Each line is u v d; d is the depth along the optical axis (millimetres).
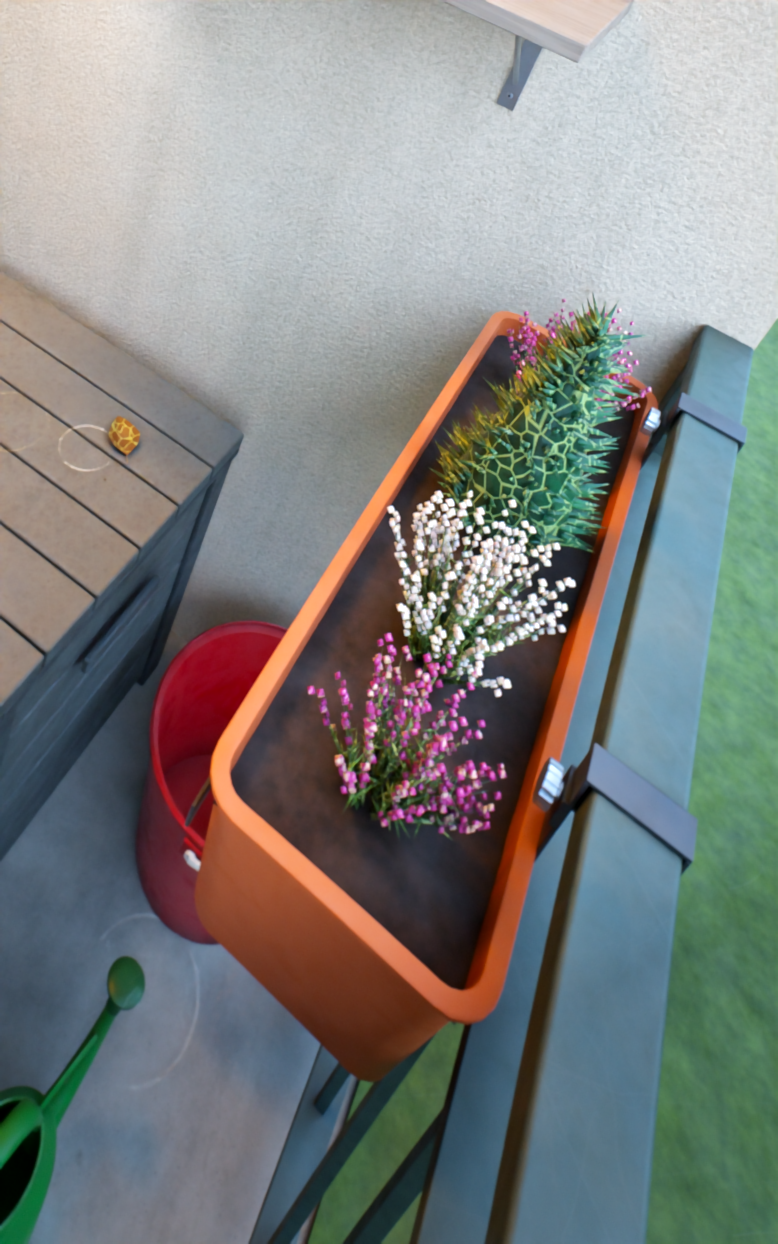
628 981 482
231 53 1178
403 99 1083
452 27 1026
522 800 623
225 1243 1118
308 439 1331
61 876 1316
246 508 1439
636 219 999
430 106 1070
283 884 564
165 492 1188
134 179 1329
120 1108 1169
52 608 1029
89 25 1274
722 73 913
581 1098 443
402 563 641
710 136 937
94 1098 1169
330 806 596
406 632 652
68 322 1387
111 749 1452
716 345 968
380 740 618
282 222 1227
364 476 1303
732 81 911
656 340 1034
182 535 1312
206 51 1195
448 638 661
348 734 583
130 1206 1117
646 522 762
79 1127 1149
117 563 1091
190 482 1210
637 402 996
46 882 1307
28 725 1093
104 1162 1135
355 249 1185
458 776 545
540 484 737
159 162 1296
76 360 1329
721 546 736
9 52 1363
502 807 627
